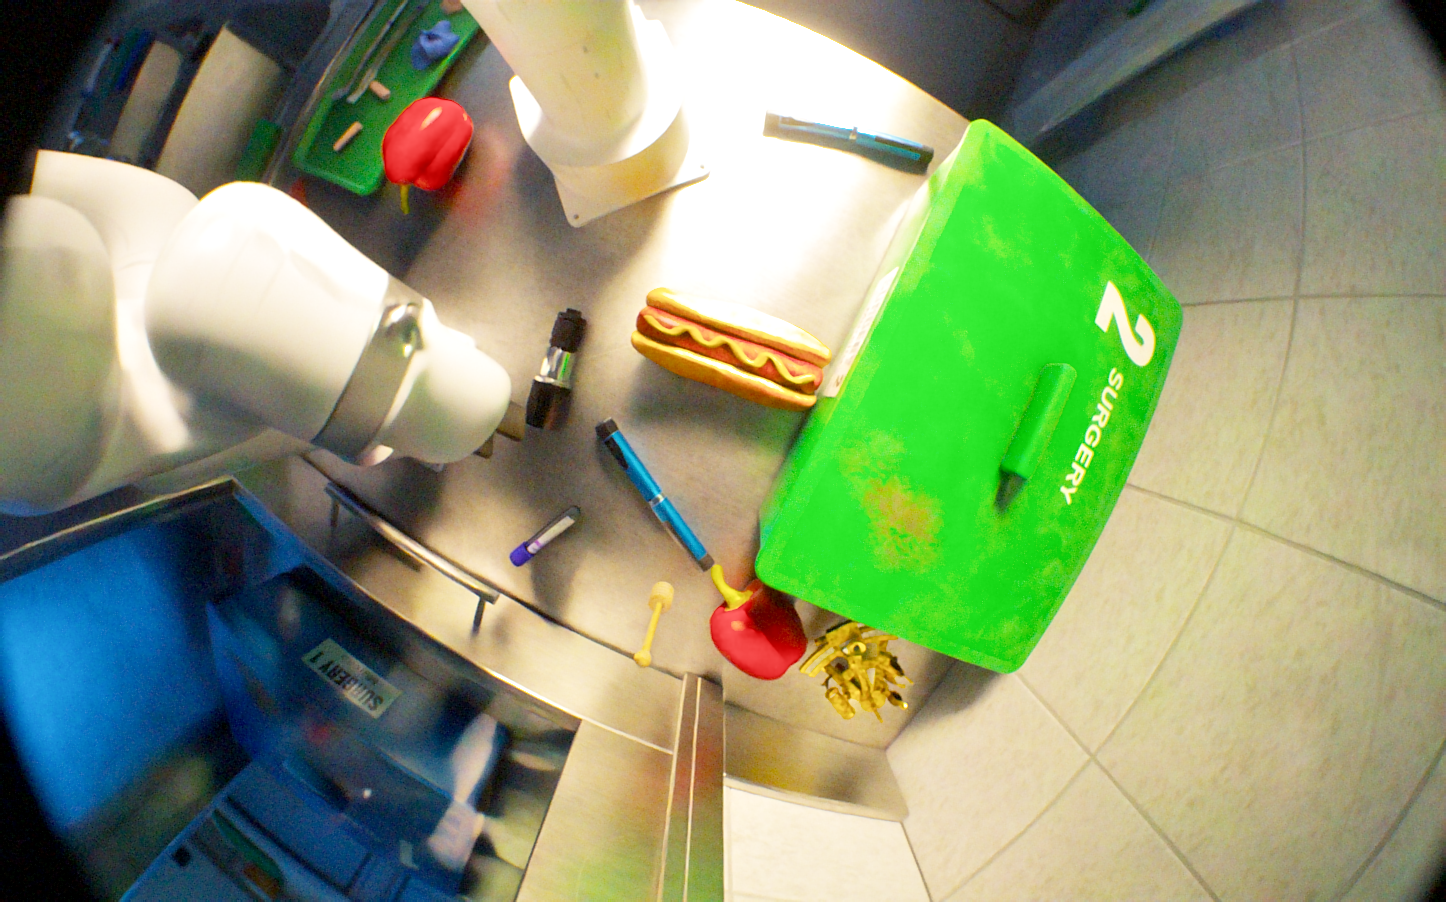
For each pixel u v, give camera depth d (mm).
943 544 272
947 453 260
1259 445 193
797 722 429
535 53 145
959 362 250
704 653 404
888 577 274
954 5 1003
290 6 188
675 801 252
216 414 84
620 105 216
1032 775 264
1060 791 234
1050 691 296
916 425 255
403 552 333
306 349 94
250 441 142
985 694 362
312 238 90
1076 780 227
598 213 316
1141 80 396
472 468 354
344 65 233
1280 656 132
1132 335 254
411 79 264
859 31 1027
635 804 243
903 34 1033
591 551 377
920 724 421
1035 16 1003
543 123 235
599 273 332
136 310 55
